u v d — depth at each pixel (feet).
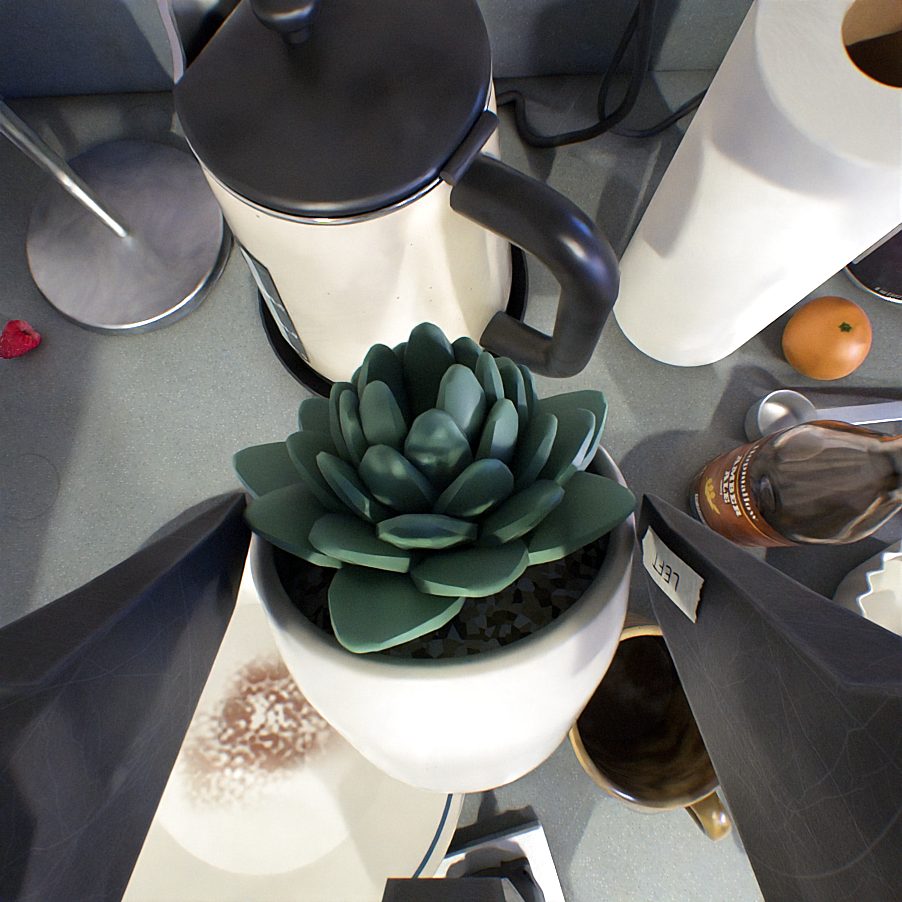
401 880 0.184
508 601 0.436
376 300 0.940
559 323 0.959
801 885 0.269
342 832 1.285
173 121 1.556
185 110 0.757
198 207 1.475
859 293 1.434
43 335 1.485
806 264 0.917
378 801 1.288
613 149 1.506
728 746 0.317
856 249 0.890
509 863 1.241
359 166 0.730
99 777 0.272
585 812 1.294
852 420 1.332
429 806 1.248
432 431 0.349
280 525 0.394
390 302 0.953
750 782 0.300
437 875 1.252
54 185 1.497
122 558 1.402
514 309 1.392
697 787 1.003
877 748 0.222
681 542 0.349
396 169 0.733
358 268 0.854
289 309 1.043
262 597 0.403
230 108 0.744
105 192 1.486
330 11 0.751
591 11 1.351
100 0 1.303
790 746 0.269
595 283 0.806
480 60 0.754
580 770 1.306
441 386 0.352
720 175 0.860
